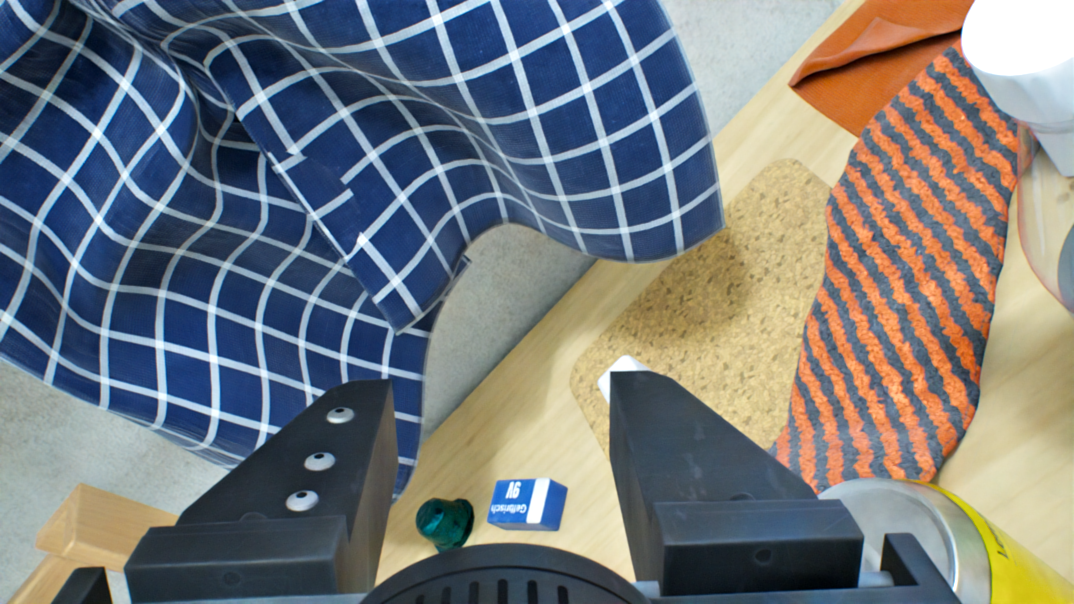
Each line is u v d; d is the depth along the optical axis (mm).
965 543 256
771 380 461
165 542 159
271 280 410
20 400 557
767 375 465
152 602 155
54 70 338
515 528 539
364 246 386
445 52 325
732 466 192
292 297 421
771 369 465
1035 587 270
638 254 393
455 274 420
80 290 361
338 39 320
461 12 320
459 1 319
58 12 317
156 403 376
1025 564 273
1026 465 362
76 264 357
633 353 540
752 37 570
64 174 356
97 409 577
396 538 625
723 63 574
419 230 400
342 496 184
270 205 382
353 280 423
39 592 524
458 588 132
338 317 437
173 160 342
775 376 461
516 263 612
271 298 416
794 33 578
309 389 422
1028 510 354
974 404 381
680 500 181
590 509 513
